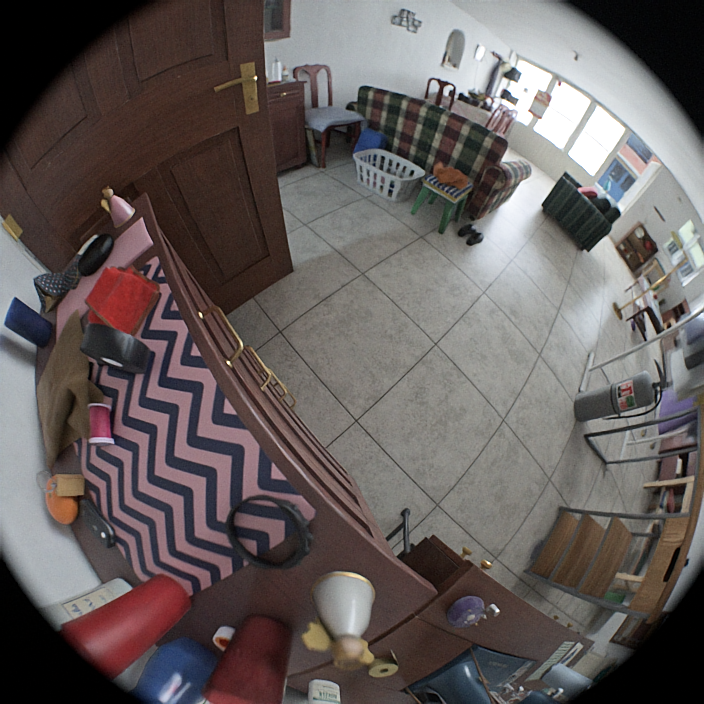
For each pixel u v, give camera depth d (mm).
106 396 179
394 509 900
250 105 389
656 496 768
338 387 1074
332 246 1365
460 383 1134
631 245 2050
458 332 1236
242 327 1130
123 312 205
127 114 162
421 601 144
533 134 2442
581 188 1560
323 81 1192
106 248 229
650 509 748
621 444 1069
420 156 1481
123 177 299
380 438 1010
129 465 159
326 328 1169
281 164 1515
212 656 72
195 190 527
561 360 1261
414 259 1389
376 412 1049
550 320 1370
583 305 1514
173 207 510
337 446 982
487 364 1186
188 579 125
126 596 54
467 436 1041
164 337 214
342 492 373
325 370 1095
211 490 169
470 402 1103
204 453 181
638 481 931
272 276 1169
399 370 1128
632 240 2029
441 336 1216
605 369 1302
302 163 1750
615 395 806
